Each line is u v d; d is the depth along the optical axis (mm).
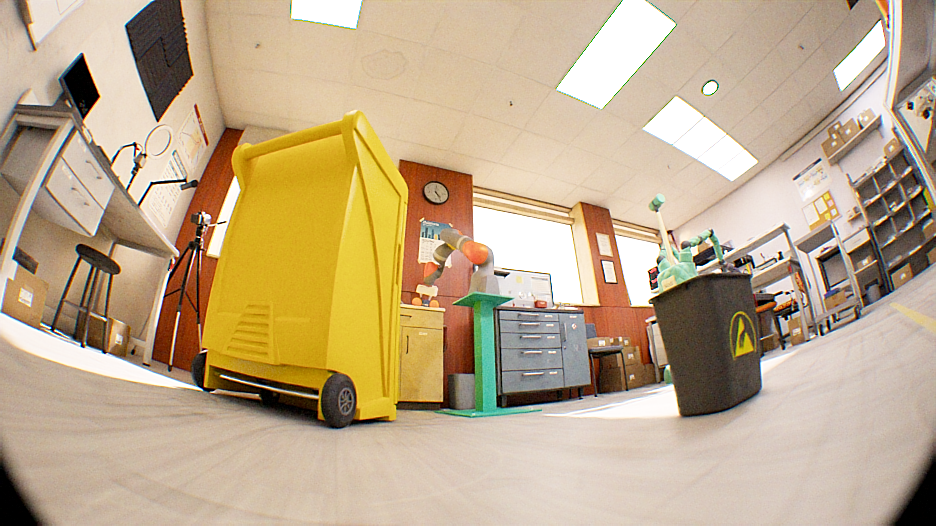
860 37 1283
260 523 165
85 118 853
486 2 2085
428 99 2931
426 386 2209
